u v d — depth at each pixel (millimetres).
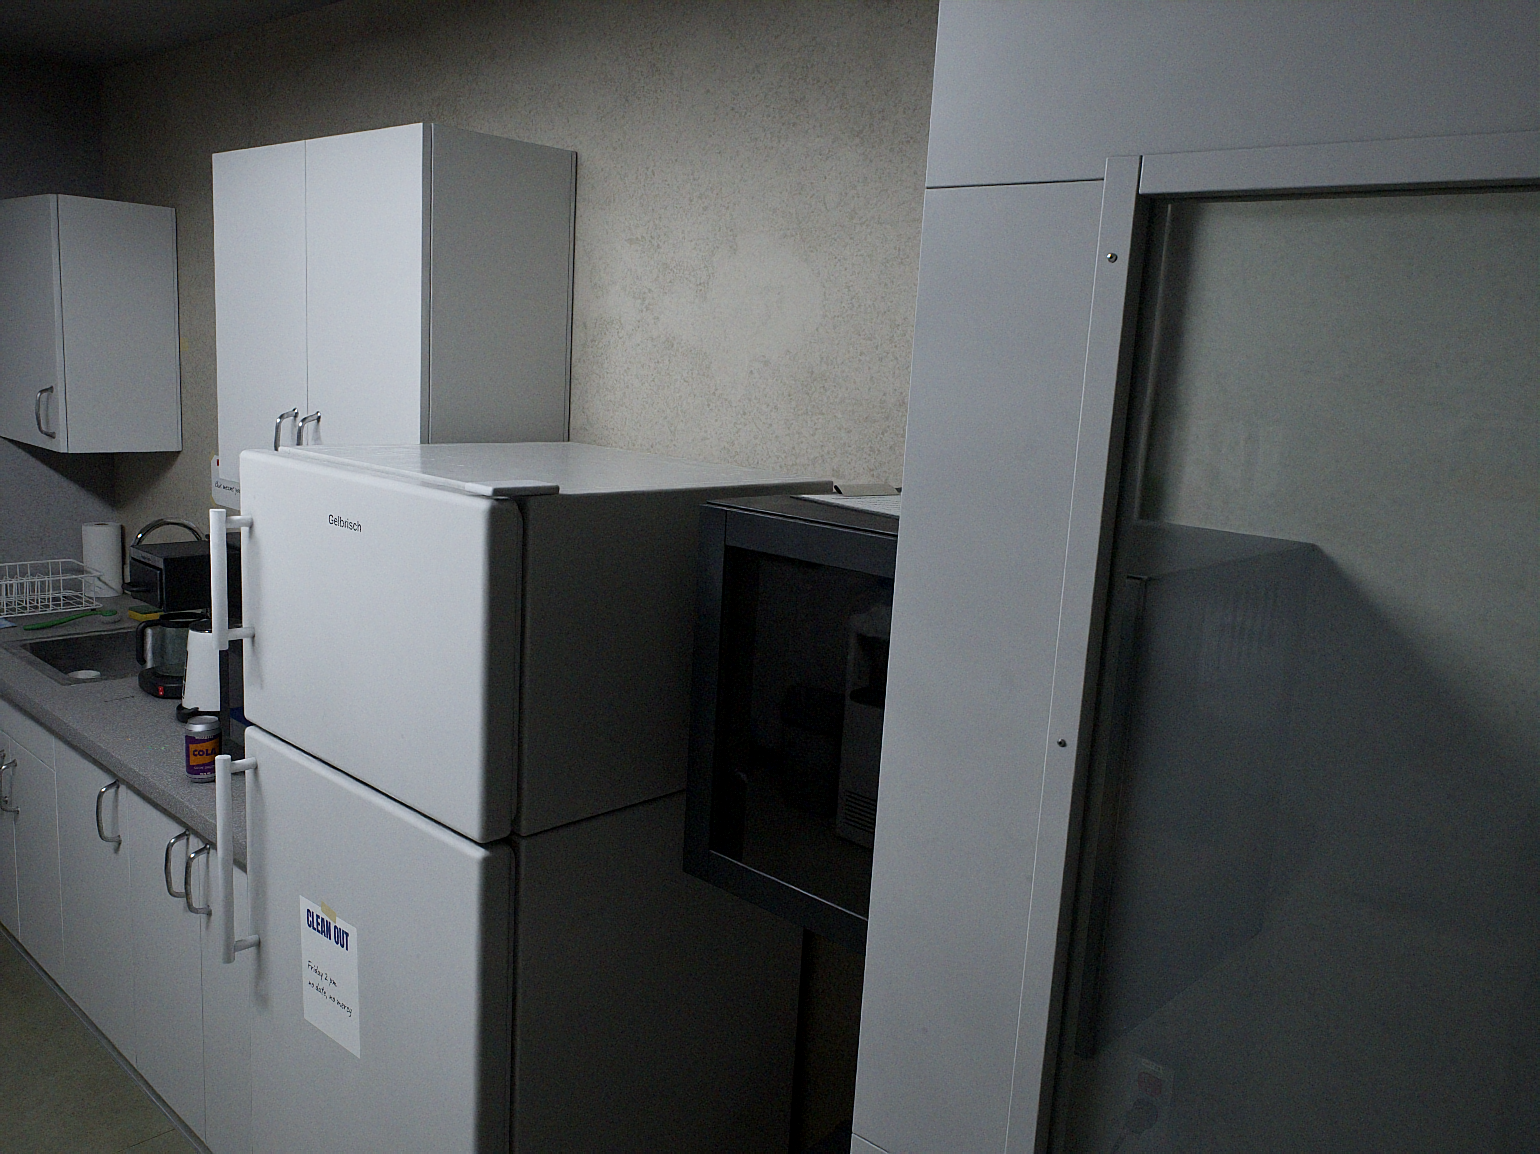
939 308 901
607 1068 1763
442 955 1618
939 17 877
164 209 3547
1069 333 836
